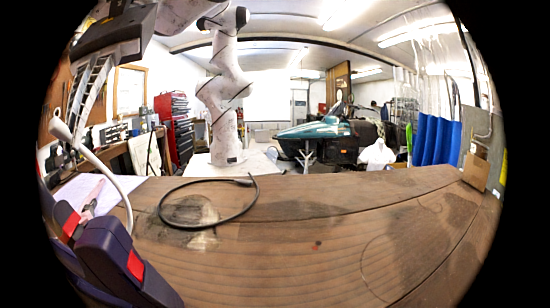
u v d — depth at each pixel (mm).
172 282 89
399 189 235
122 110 1457
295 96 7546
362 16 1315
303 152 2385
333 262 121
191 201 221
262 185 280
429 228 121
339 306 75
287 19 1883
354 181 283
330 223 178
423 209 163
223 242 151
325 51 3313
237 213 194
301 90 7455
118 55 65
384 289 75
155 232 145
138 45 77
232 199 235
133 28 56
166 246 130
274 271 118
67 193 129
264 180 299
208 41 2376
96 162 74
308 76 6872
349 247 136
